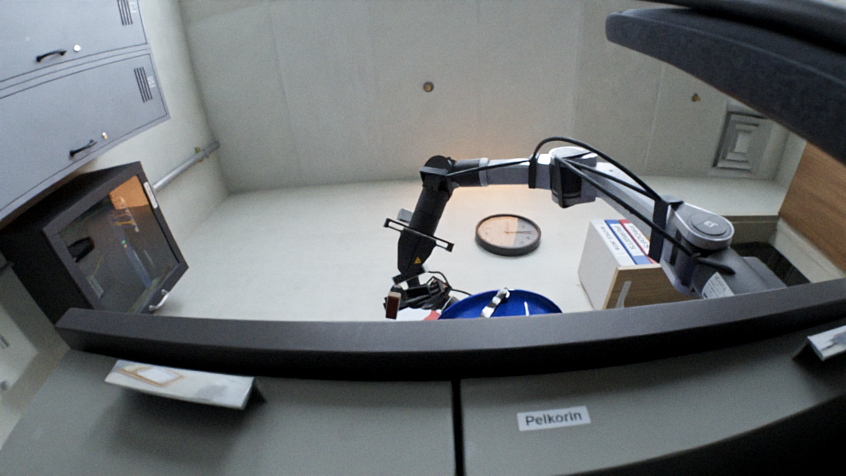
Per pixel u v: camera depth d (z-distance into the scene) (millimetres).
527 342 215
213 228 1911
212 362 229
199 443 176
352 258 1584
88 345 235
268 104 1977
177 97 1687
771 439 199
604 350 214
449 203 1978
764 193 1984
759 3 101
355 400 209
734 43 119
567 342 212
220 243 1762
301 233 1795
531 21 1701
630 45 210
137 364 196
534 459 170
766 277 275
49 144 633
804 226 1469
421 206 682
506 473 165
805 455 306
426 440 185
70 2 594
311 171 2255
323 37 1758
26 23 472
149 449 167
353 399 209
